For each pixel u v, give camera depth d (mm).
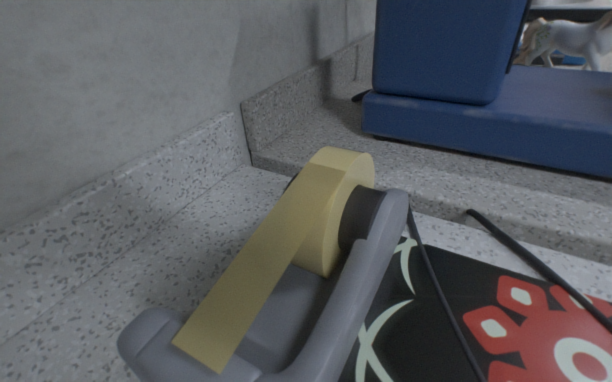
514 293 162
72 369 148
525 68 327
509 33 218
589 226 202
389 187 252
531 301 158
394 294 166
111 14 178
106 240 193
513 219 215
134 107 203
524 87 284
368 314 158
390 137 301
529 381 129
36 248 161
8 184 157
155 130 220
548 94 267
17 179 159
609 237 194
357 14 458
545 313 153
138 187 203
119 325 165
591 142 223
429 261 182
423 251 188
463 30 229
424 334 148
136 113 205
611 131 215
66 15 160
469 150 269
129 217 203
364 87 443
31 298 165
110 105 190
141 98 206
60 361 151
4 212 158
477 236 201
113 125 194
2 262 150
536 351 139
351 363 139
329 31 399
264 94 295
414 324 152
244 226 222
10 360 153
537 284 166
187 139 228
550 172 253
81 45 169
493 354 139
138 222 210
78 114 176
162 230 223
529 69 324
